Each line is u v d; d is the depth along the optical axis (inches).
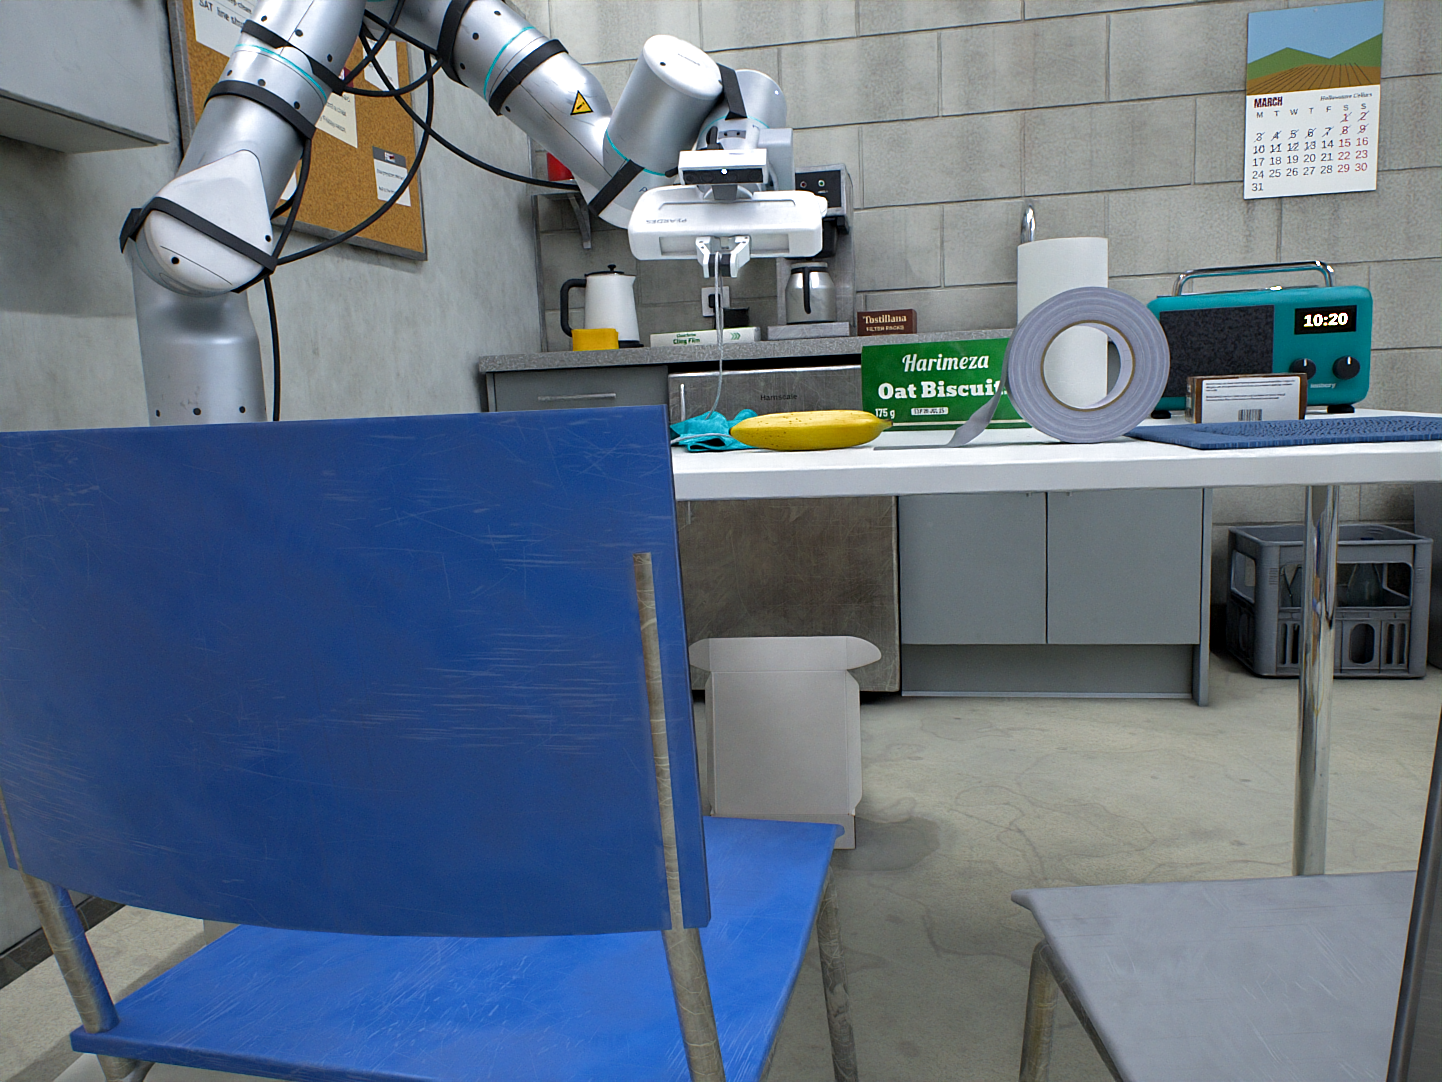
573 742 18.03
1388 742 87.71
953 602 101.71
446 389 100.13
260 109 44.25
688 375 101.35
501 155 114.80
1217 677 108.08
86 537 18.52
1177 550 97.44
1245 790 79.12
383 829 18.69
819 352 98.85
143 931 64.96
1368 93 109.23
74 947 23.58
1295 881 29.12
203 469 17.40
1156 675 101.92
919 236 119.14
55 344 54.34
